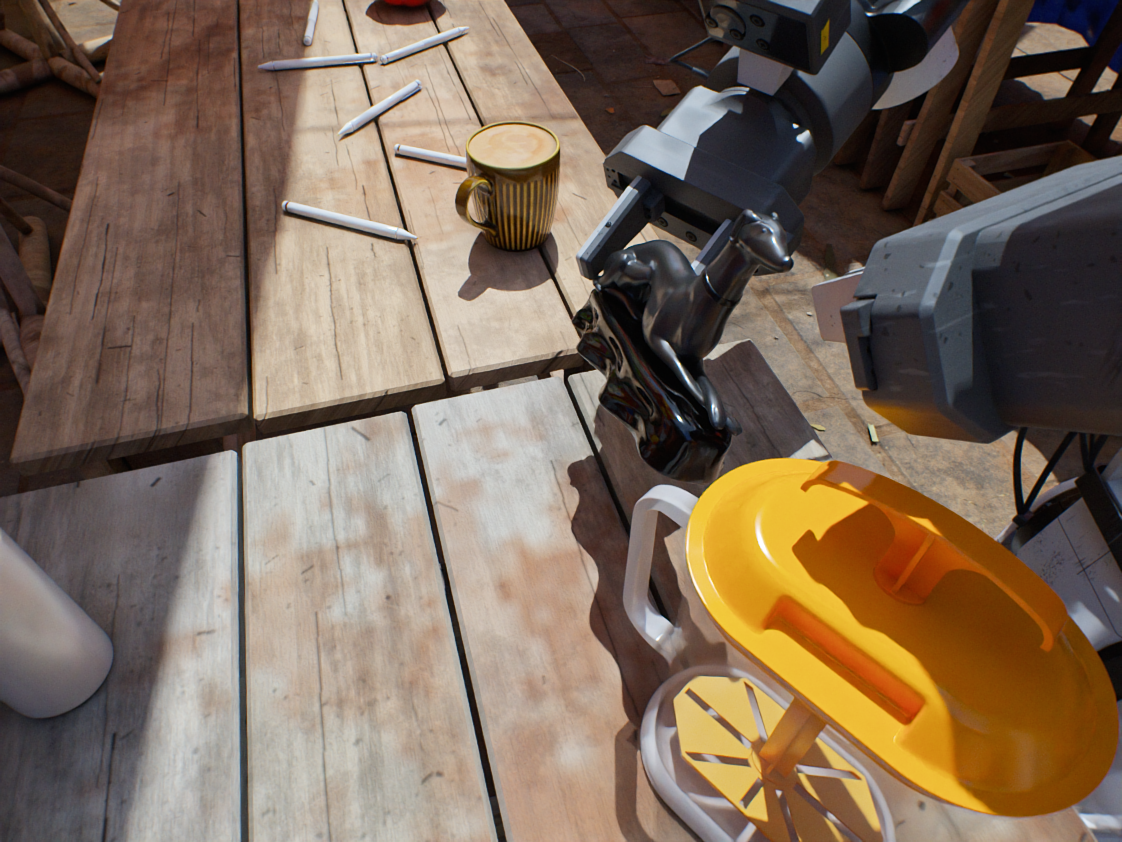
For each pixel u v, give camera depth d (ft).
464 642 1.319
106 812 1.132
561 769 1.172
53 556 1.426
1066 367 0.543
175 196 2.432
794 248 1.357
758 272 1.402
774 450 1.605
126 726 1.216
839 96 1.344
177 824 1.121
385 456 1.589
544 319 2.035
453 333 1.995
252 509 1.496
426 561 1.419
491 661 1.288
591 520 1.482
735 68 1.395
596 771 1.170
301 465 1.571
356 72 3.045
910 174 6.487
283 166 2.557
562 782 1.160
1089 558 1.821
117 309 2.057
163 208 2.386
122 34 3.281
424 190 2.460
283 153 2.615
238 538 1.473
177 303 2.075
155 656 1.295
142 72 3.034
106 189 2.457
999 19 5.201
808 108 1.356
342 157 2.599
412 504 1.506
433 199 2.425
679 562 1.421
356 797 1.145
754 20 1.177
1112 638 1.735
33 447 1.730
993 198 0.686
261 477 1.550
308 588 1.380
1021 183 6.120
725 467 1.574
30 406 1.816
